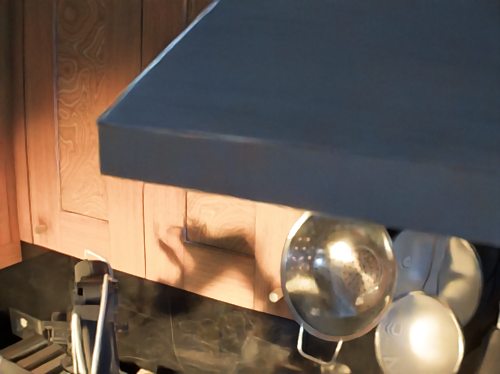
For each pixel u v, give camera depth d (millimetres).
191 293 1287
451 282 986
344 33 496
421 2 476
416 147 429
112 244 1384
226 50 544
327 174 464
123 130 563
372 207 450
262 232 1162
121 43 1251
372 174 445
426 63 452
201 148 520
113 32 1257
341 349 1123
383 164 439
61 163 1434
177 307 1317
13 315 1664
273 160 486
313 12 519
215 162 516
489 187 401
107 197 1372
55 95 1395
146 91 567
